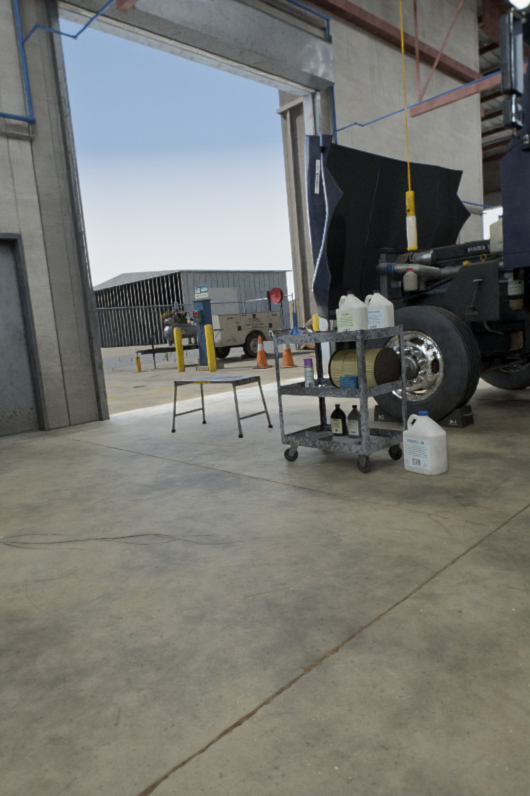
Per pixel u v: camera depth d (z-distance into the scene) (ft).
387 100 33.675
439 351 14.451
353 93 31.338
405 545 7.458
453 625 5.480
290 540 7.978
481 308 13.093
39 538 8.966
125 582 7.089
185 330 48.739
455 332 13.971
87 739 4.358
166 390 30.122
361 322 10.580
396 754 3.940
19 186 18.858
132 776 3.951
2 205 18.502
